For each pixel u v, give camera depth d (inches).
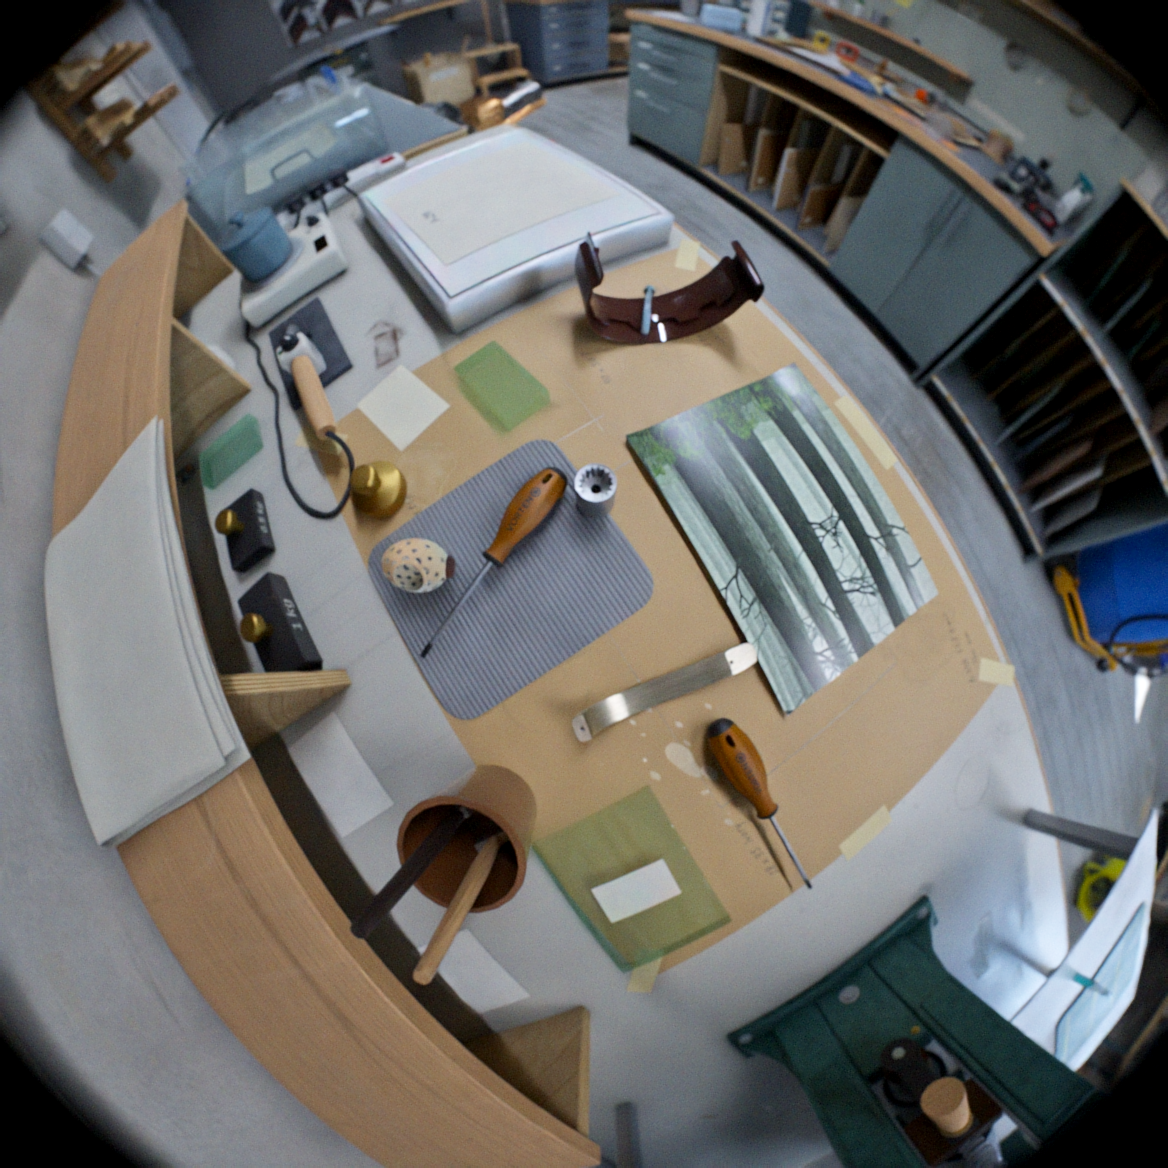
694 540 13.30
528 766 12.44
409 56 58.23
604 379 14.81
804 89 33.48
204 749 5.74
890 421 52.72
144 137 13.59
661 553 13.56
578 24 54.94
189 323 17.24
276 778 12.38
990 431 46.91
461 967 10.92
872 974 9.11
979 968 9.22
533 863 11.82
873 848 11.36
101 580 6.57
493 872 9.82
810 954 10.60
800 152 44.08
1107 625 35.97
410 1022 4.99
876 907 10.81
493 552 12.50
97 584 6.56
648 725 12.59
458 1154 3.78
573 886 11.62
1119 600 32.76
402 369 15.22
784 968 10.54
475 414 14.68
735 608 12.89
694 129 51.43
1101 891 27.09
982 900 10.21
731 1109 8.64
